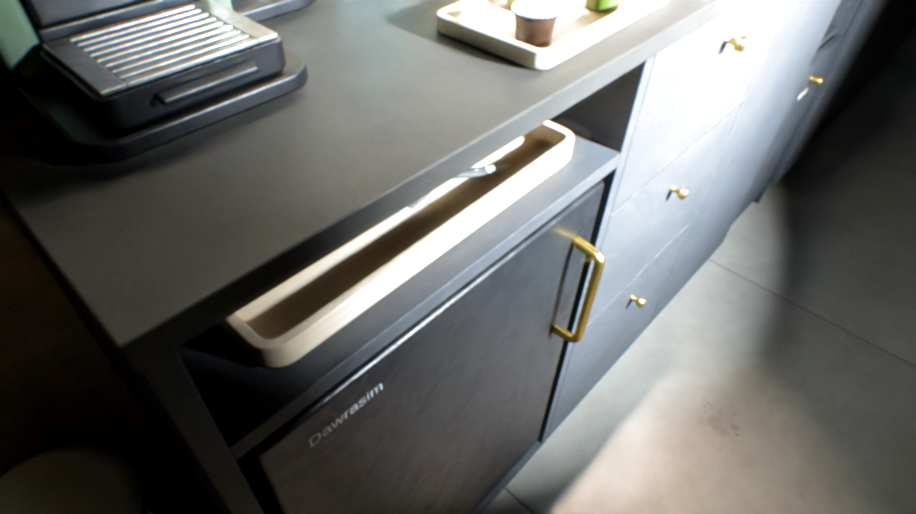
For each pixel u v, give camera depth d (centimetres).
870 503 108.1
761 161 128.9
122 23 35.2
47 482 68.9
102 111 29.4
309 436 42.0
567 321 77.5
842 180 185.0
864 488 110.2
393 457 55.9
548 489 109.2
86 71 30.4
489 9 48.2
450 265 47.2
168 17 36.0
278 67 35.3
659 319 140.7
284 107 36.8
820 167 190.2
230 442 35.4
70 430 83.6
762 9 71.5
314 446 43.3
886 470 113.0
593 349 97.3
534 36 41.6
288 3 45.8
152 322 23.7
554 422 103.7
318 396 39.8
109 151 30.1
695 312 142.6
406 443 56.6
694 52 61.1
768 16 75.0
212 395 37.8
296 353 39.0
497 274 52.4
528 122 37.9
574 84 40.1
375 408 47.7
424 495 69.3
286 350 38.1
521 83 39.7
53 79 33.6
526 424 89.6
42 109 32.4
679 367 130.3
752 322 140.5
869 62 191.5
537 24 40.8
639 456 114.4
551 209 53.7
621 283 88.6
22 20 32.3
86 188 30.3
